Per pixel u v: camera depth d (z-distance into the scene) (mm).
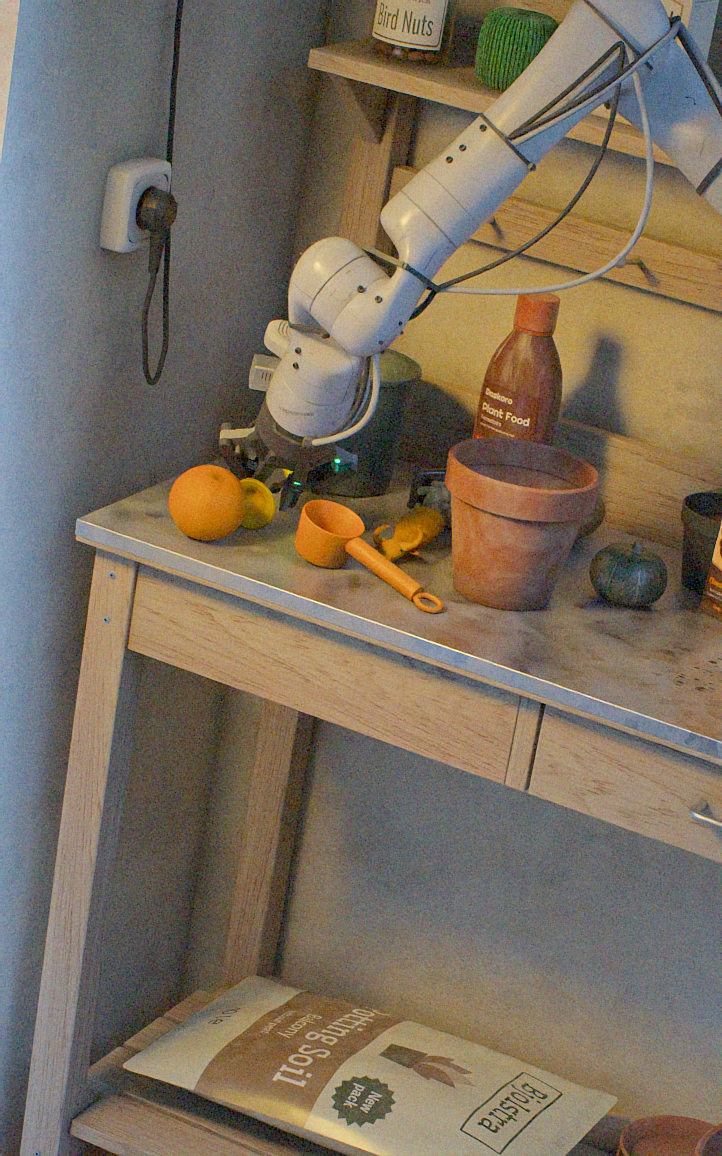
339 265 2505
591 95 2439
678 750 2535
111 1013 3277
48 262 2658
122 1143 2972
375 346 2516
